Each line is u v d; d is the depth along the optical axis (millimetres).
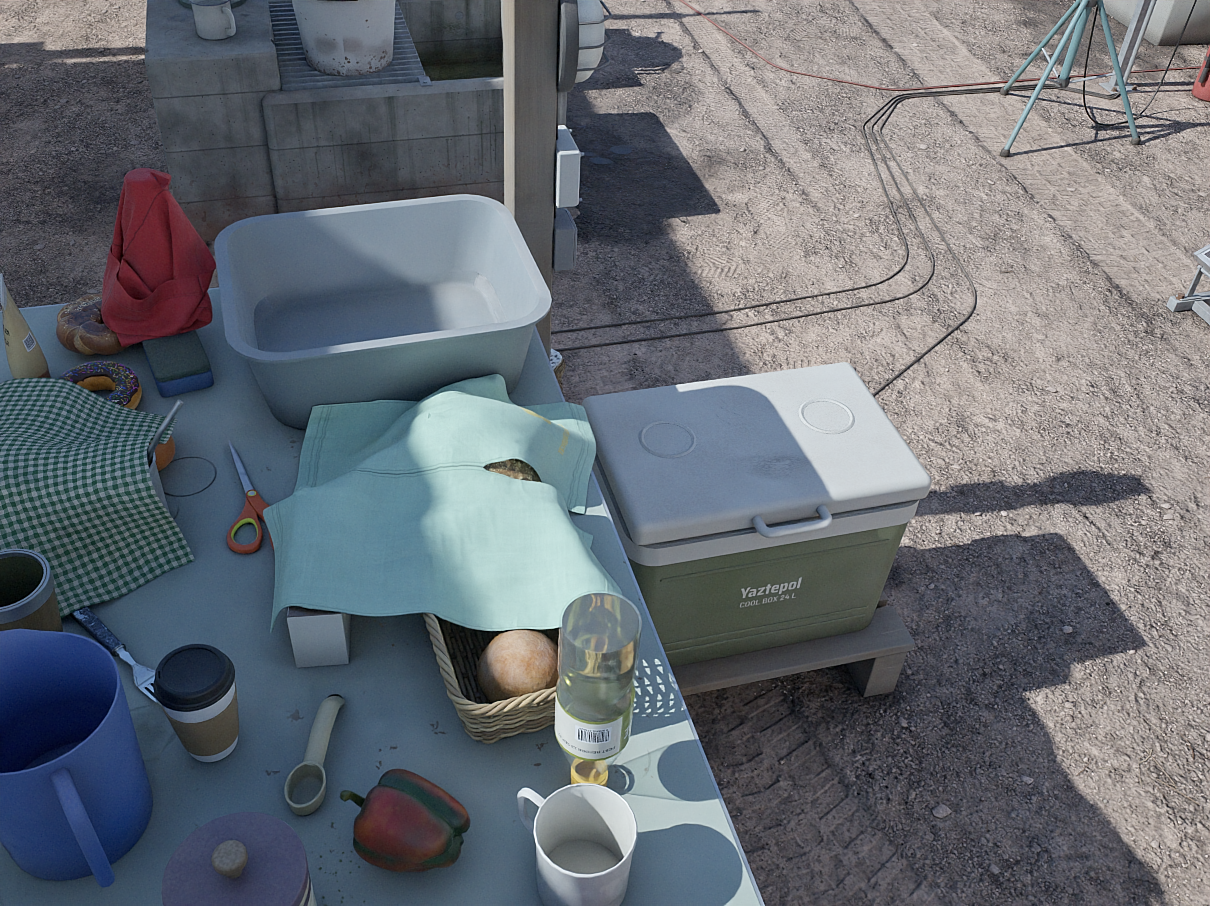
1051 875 1763
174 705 965
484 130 2905
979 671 2051
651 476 1683
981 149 3583
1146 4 3802
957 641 2100
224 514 1271
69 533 1154
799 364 2703
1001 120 3745
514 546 1168
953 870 1761
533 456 1265
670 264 3000
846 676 2027
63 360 1458
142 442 1178
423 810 937
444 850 934
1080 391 2681
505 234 1496
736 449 1737
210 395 1421
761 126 3627
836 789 1856
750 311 2858
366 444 1356
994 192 3380
